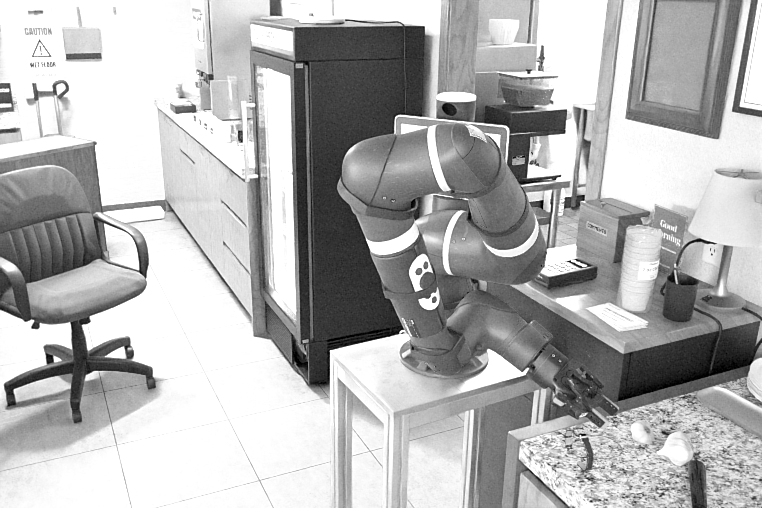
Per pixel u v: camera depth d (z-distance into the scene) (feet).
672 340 5.656
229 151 13.061
